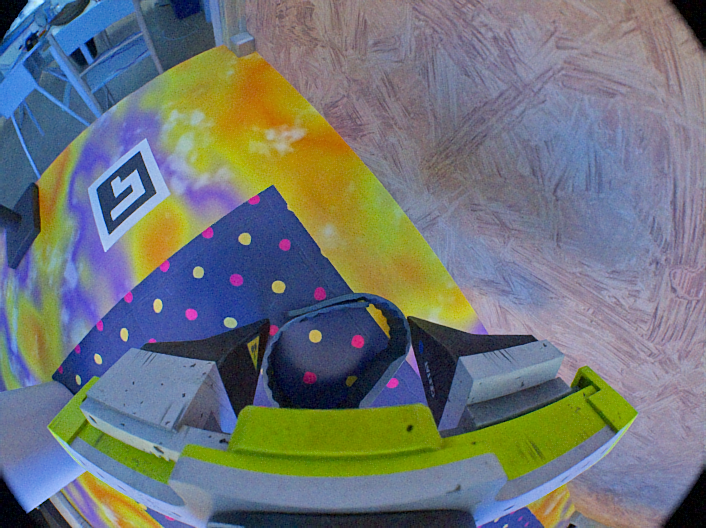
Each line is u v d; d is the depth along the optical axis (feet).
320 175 0.517
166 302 0.399
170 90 0.484
